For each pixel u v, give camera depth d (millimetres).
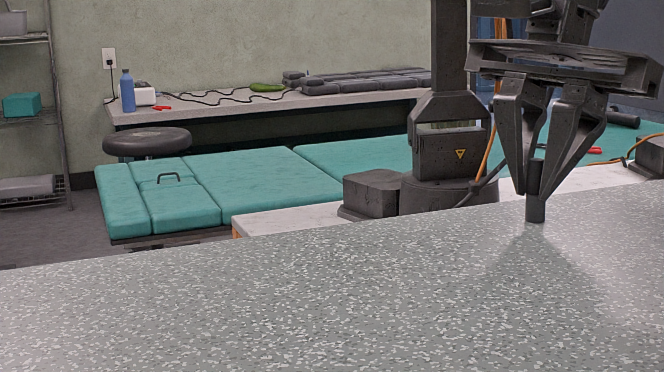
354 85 4222
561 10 577
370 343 430
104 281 536
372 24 4832
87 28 4316
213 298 500
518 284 502
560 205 667
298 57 4731
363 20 4808
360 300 488
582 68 5449
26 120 3902
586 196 690
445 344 425
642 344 414
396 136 2754
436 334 437
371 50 4867
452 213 657
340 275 530
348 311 472
